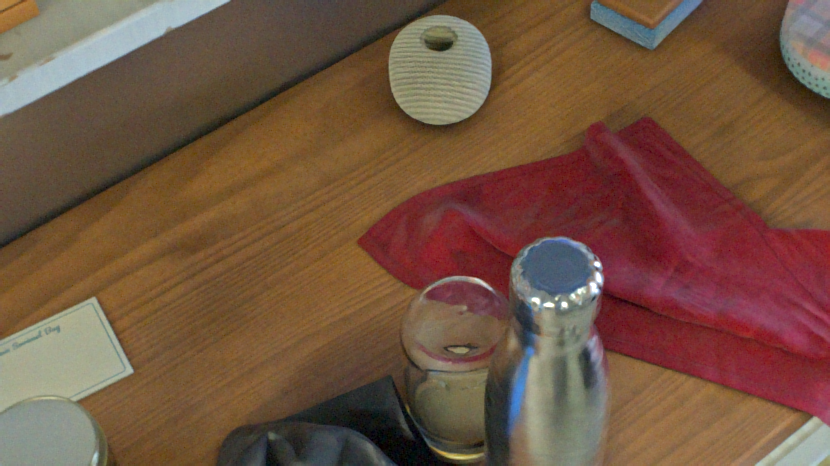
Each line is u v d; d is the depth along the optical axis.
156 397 0.847
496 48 1.046
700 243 0.903
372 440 0.802
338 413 0.814
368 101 1.013
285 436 0.761
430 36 0.967
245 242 0.927
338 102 1.014
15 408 0.705
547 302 0.574
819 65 0.965
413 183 0.957
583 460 0.676
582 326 0.590
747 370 0.841
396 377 0.850
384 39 1.058
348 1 1.011
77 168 0.937
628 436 0.815
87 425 0.697
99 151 0.940
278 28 0.979
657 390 0.836
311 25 1.001
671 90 1.009
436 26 0.967
